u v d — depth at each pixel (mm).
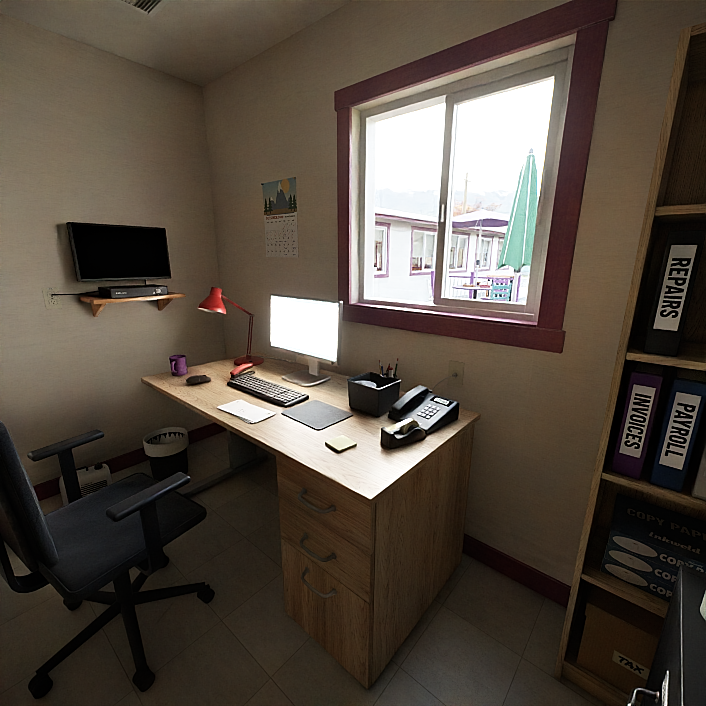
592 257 1190
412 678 1212
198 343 2643
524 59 1257
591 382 1261
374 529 1011
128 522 1248
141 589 1530
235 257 2492
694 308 1031
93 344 2154
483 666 1249
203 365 2101
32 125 1802
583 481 1339
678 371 947
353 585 1095
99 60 1953
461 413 1473
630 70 1047
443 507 1368
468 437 1442
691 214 822
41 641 1322
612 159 1110
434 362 1646
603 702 1150
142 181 2201
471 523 1684
